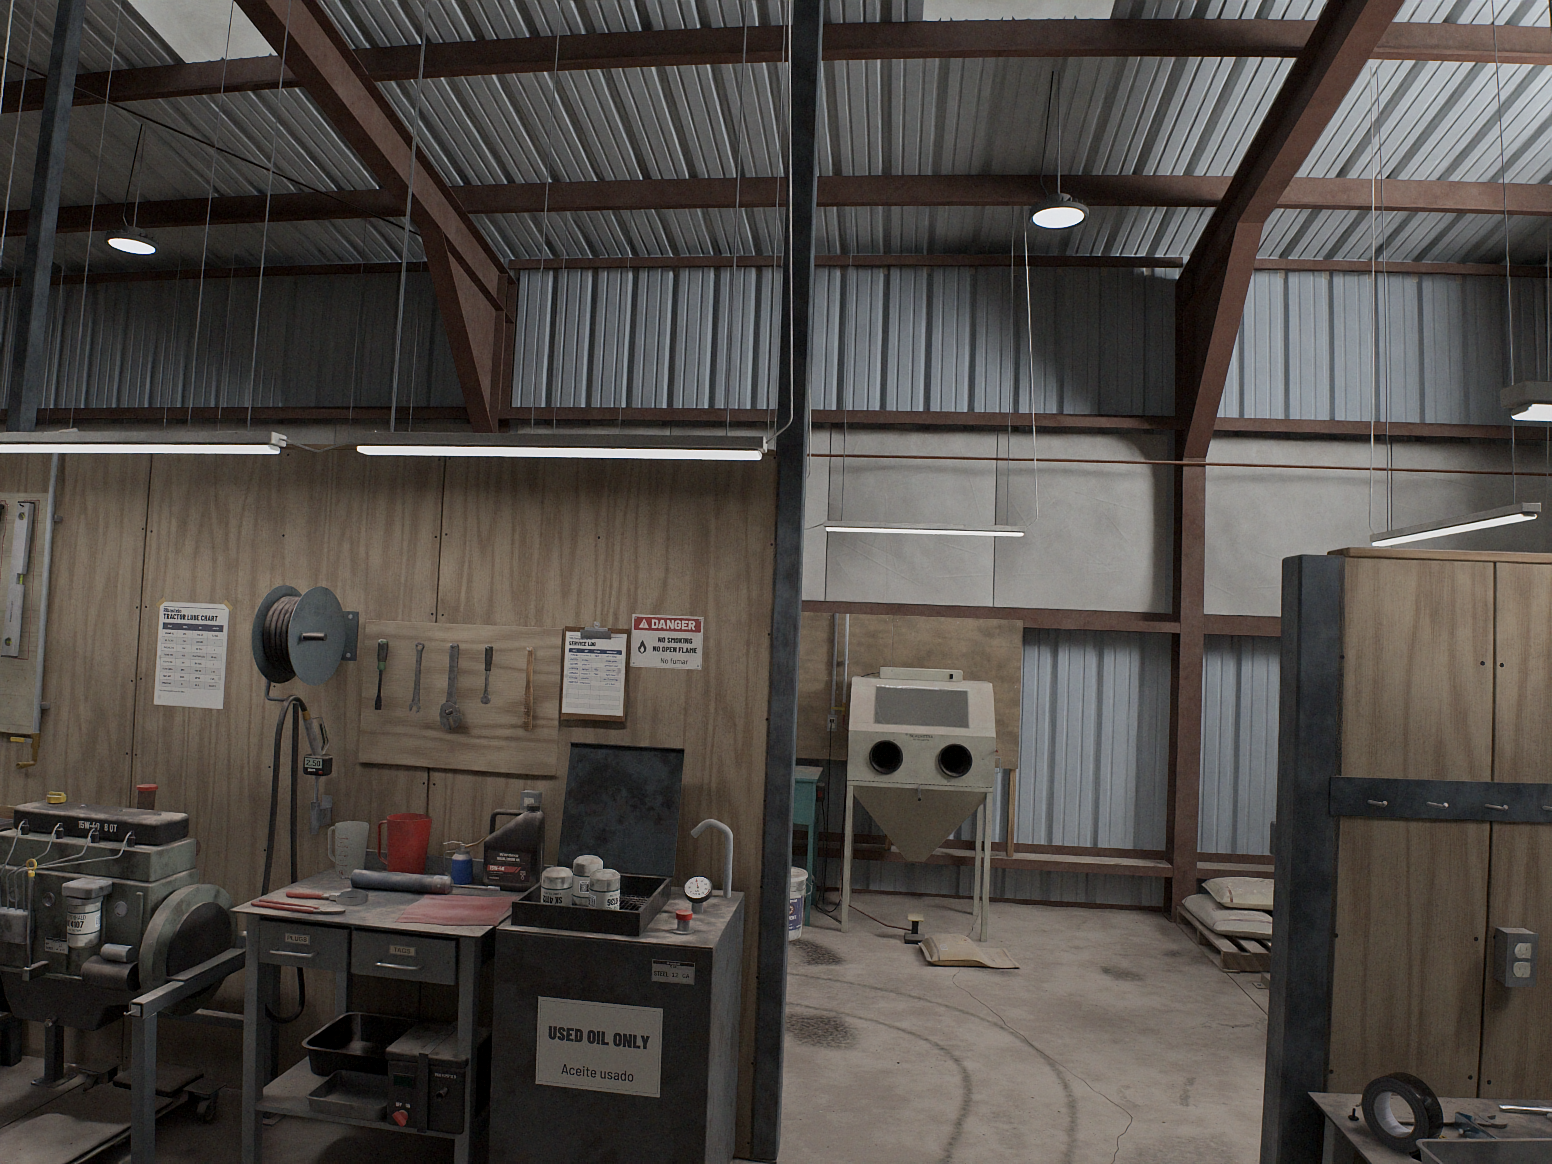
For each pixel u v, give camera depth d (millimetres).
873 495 6730
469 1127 2748
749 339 6963
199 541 3586
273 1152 3084
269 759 3503
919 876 6615
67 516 3664
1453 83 4810
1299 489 6379
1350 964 1919
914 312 6831
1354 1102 1859
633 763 3239
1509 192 5526
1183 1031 4424
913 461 6711
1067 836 6511
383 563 3489
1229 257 5503
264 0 4140
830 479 6823
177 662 3569
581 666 3356
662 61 4846
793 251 3369
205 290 7521
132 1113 2685
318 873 3290
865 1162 3236
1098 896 6464
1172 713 6464
